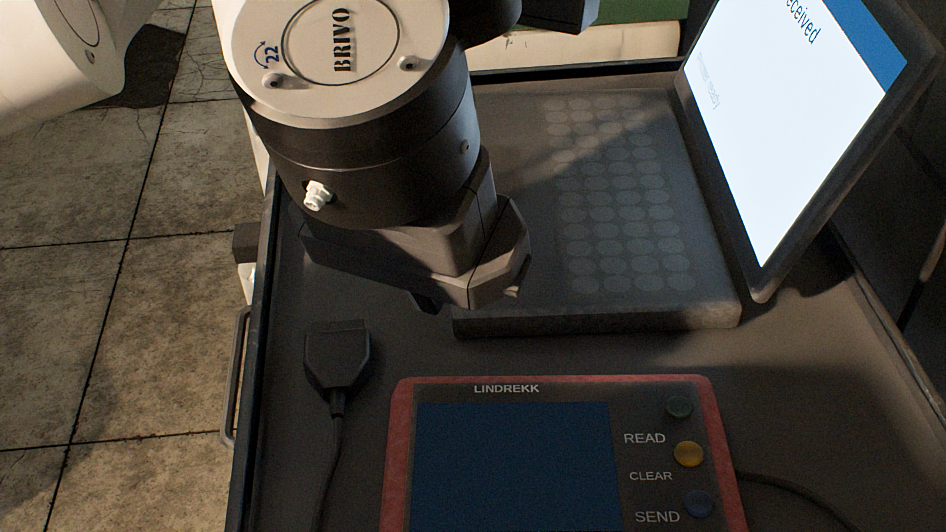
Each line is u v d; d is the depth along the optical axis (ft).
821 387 1.992
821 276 2.253
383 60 0.859
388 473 1.723
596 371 2.039
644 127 2.616
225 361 6.031
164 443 5.543
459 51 1.072
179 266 6.741
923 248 2.693
